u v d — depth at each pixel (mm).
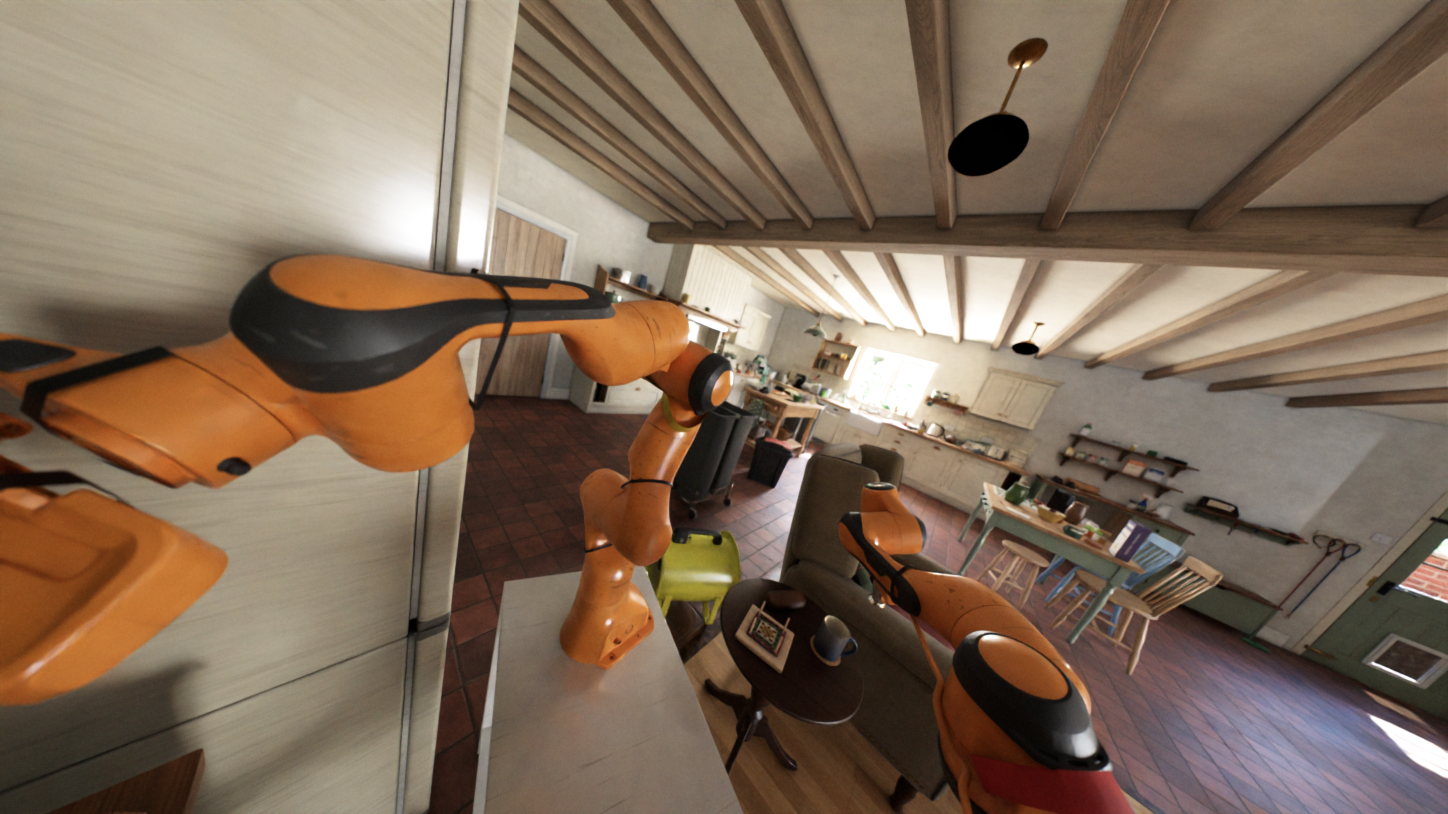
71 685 146
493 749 497
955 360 5273
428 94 358
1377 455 3058
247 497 374
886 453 1662
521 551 1658
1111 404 4170
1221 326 2391
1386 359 2130
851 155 1813
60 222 250
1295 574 3324
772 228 2961
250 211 307
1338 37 820
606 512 594
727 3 1209
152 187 270
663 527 570
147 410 182
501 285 257
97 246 263
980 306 3529
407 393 216
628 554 551
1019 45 1050
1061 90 1149
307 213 330
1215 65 951
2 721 313
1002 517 2557
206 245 297
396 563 514
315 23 295
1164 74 1011
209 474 203
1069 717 283
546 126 2379
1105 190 1514
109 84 244
